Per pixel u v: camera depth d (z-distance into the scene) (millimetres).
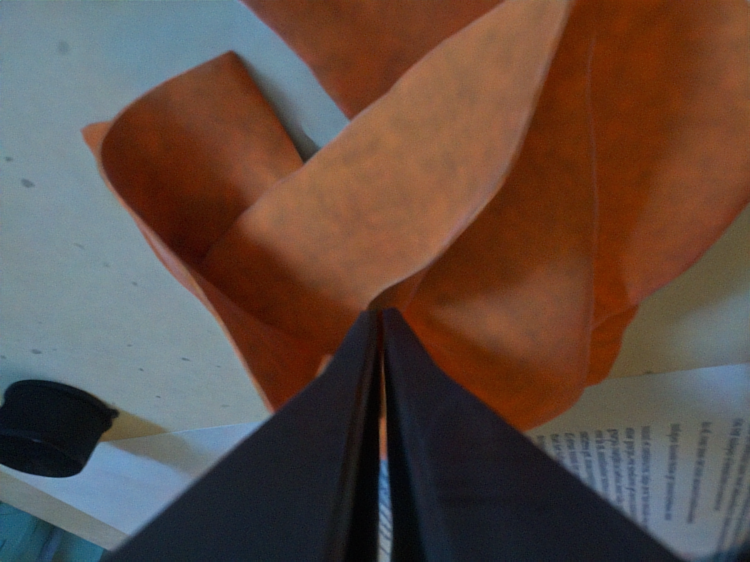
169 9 96
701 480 215
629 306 123
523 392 107
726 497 224
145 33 100
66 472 208
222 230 121
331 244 104
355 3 86
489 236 102
